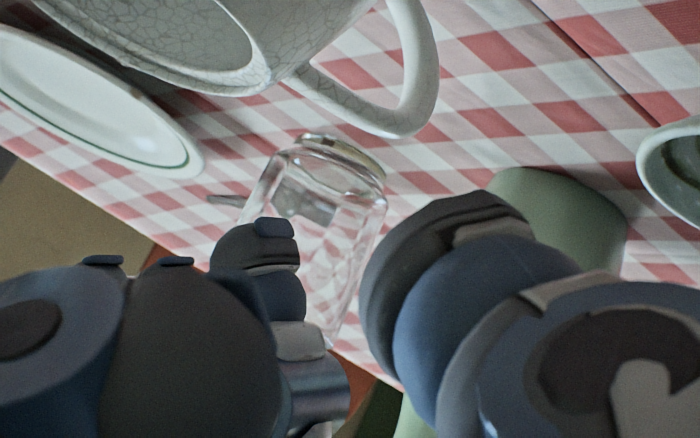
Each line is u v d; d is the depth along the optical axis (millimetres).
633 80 412
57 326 104
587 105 445
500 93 467
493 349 108
